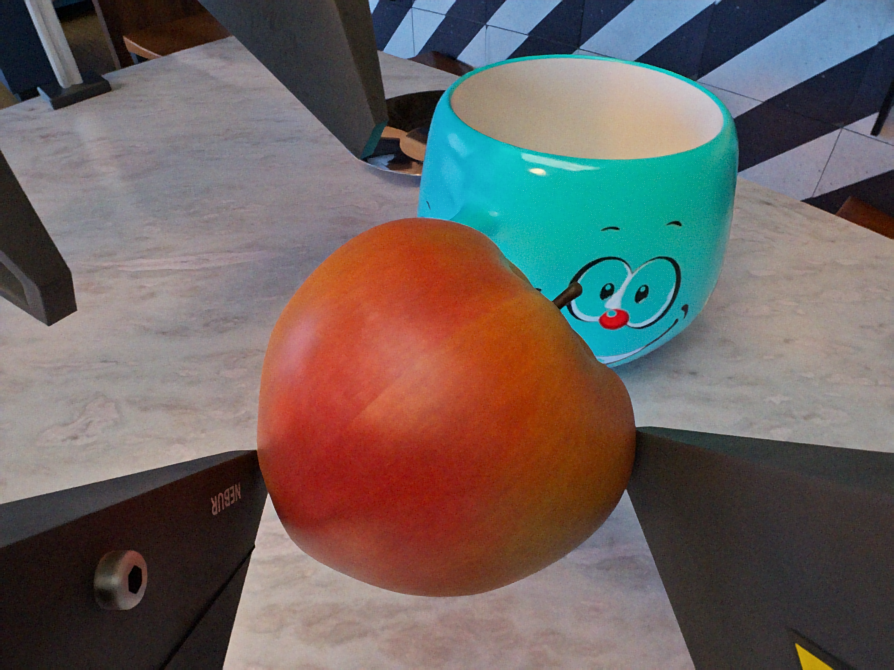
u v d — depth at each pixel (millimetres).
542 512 76
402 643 166
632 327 185
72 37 4256
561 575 180
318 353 77
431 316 74
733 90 717
